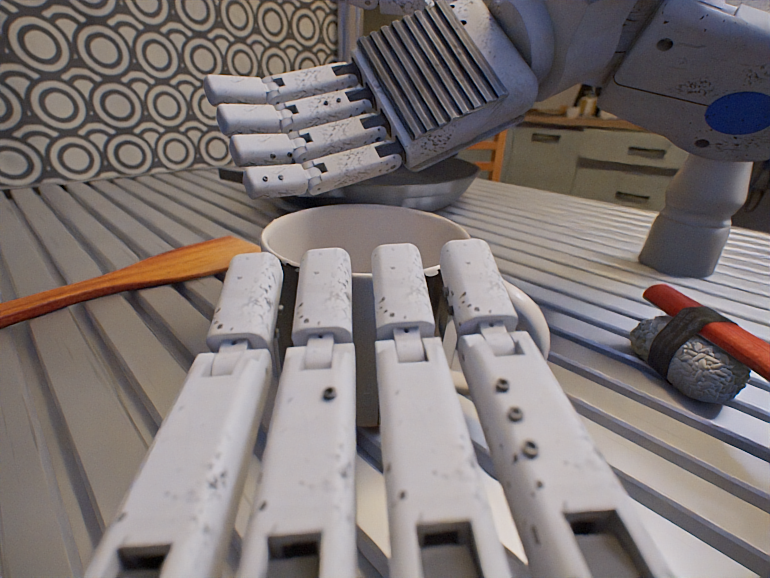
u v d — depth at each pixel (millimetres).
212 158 707
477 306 88
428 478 55
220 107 185
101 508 133
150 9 570
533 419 63
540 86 227
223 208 486
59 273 322
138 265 300
